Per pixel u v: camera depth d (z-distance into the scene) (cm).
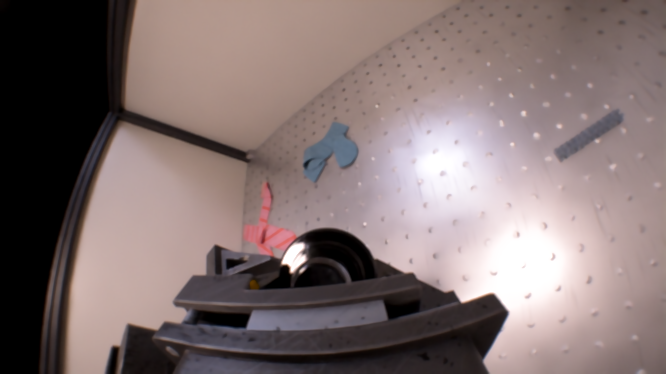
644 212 12.4
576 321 16.3
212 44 48.5
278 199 77.5
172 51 46.0
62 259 33.1
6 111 101.5
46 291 234.4
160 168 71.7
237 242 91.0
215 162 94.1
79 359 28.4
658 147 11.4
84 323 33.8
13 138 118.8
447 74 41.0
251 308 5.7
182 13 36.6
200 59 52.1
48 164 216.0
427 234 38.2
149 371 9.1
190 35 43.4
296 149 76.8
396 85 51.1
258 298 5.9
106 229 49.0
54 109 198.1
